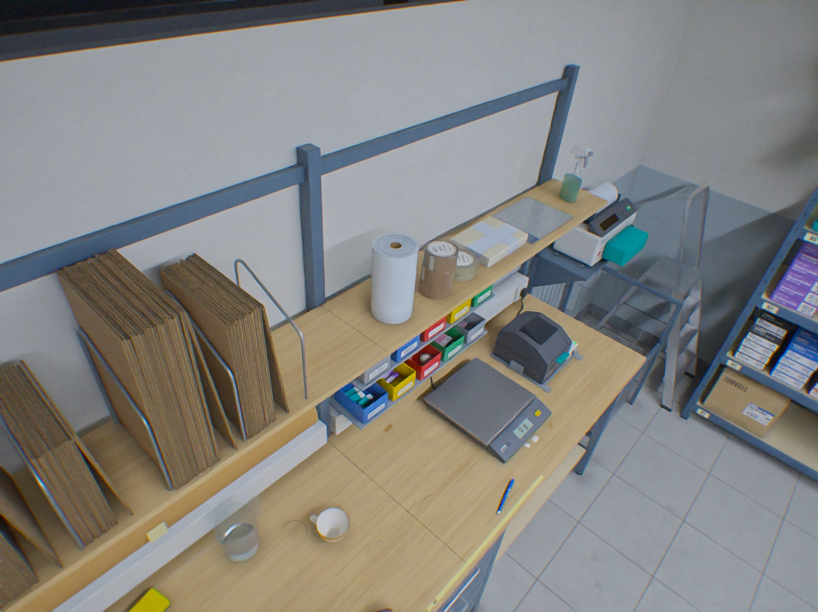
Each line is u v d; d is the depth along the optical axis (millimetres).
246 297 1015
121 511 1006
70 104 867
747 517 2809
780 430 3114
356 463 1849
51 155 881
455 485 1811
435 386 2156
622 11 2172
